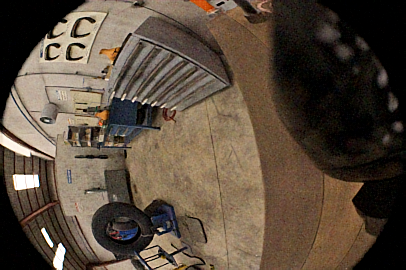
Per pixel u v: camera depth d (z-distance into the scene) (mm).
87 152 2882
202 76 840
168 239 1869
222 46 130
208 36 844
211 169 1226
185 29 716
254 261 752
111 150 3563
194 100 1269
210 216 1204
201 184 1310
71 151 2430
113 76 648
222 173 1136
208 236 1203
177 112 1657
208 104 1279
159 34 480
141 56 537
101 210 1072
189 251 1431
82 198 2351
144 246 1240
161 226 1518
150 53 532
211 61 898
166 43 512
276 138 93
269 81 94
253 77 105
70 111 1465
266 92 98
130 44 416
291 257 59
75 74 728
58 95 883
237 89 1040
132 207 1406
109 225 1291
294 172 81
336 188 53
